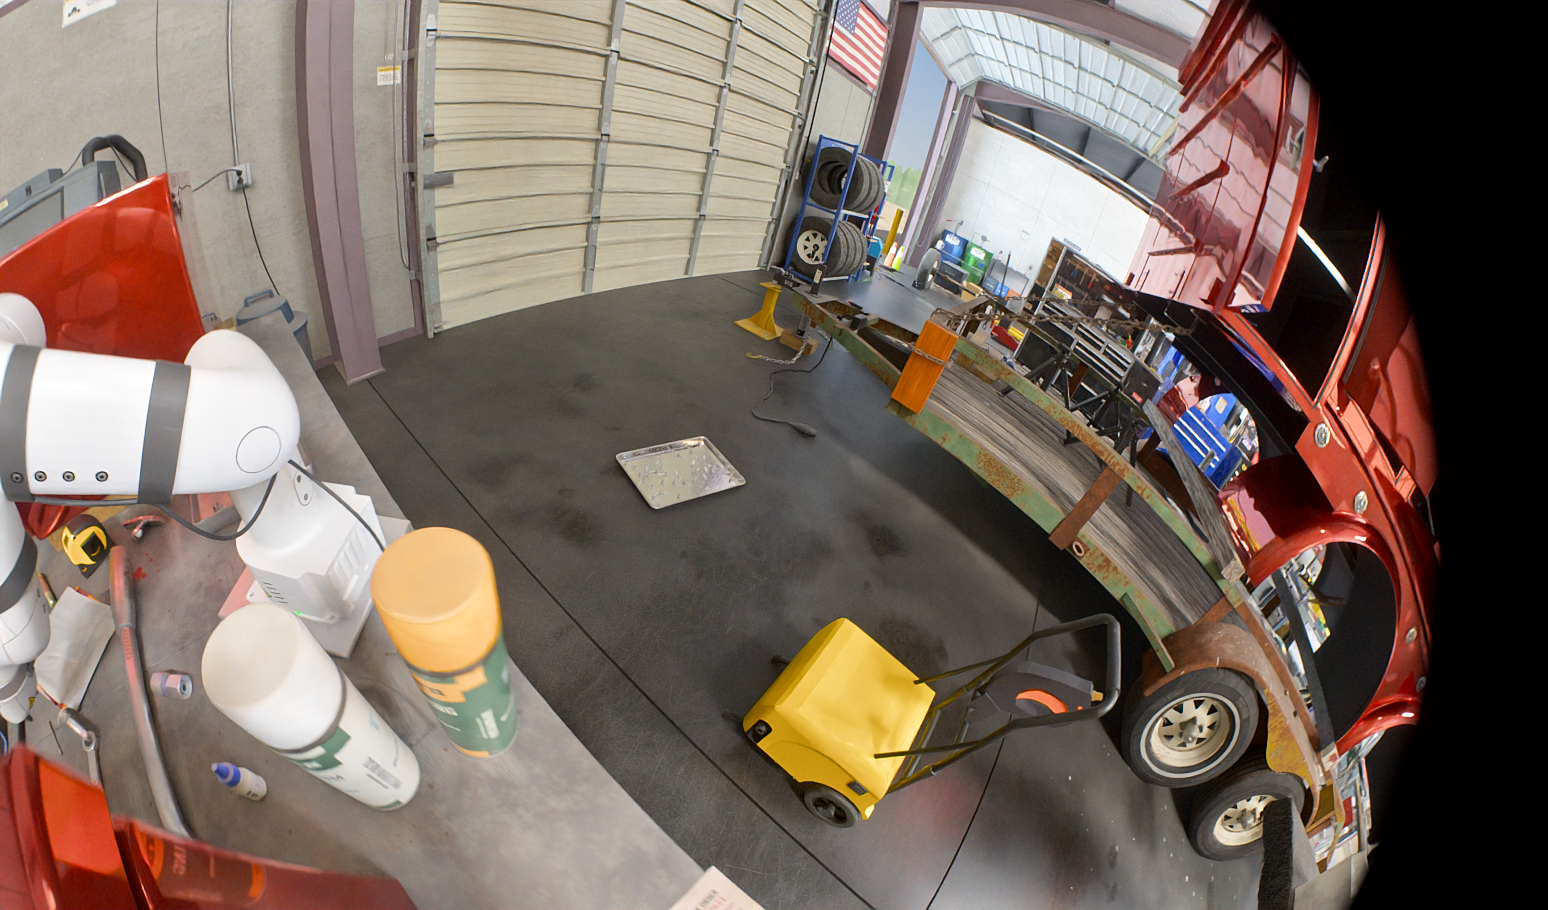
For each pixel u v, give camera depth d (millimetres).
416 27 1229
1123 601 1125
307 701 184
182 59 689
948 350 1388
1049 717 504
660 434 2069
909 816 1025
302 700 181
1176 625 957
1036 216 5459
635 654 1336
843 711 940
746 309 3387
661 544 1632
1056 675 576
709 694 1270
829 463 2092
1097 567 1201
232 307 1655
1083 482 1519
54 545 392
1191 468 1087
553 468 1837
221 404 201
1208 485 1502
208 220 1303
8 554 149
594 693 1241
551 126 2120
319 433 636
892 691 969
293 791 315
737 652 1371
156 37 518
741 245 4001
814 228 4042
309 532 398
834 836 997
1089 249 4886
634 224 3054
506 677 303
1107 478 1073
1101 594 1727
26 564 170
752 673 1326
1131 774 1007
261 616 189
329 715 204
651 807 1042
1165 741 905
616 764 1111
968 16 2362
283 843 282
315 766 215
